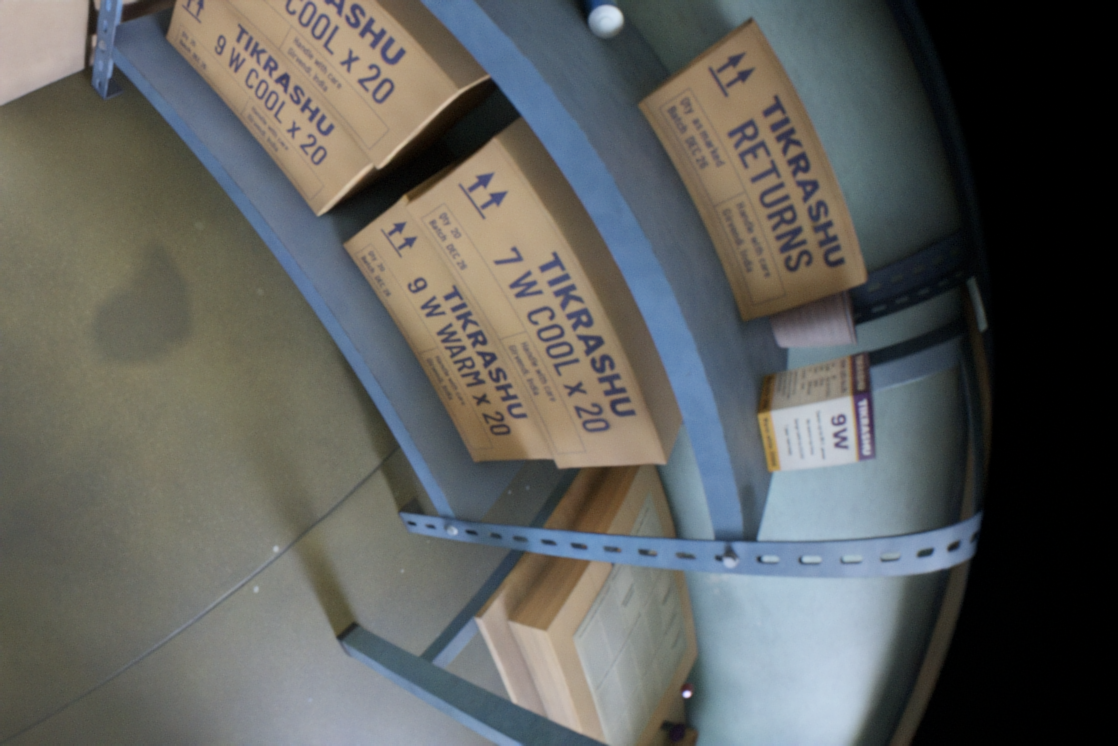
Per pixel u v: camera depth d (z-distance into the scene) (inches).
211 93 23.41
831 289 4.11
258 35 17.95
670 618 15.19
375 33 13.40
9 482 23.24
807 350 8.13
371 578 23.83
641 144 8.22
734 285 7.74
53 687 21.37
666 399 10.87
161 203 26.97
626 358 10.89
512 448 17.92
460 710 13.28
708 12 7.15
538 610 15.89
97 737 20.98
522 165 11.76
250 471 24.43
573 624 14.68
